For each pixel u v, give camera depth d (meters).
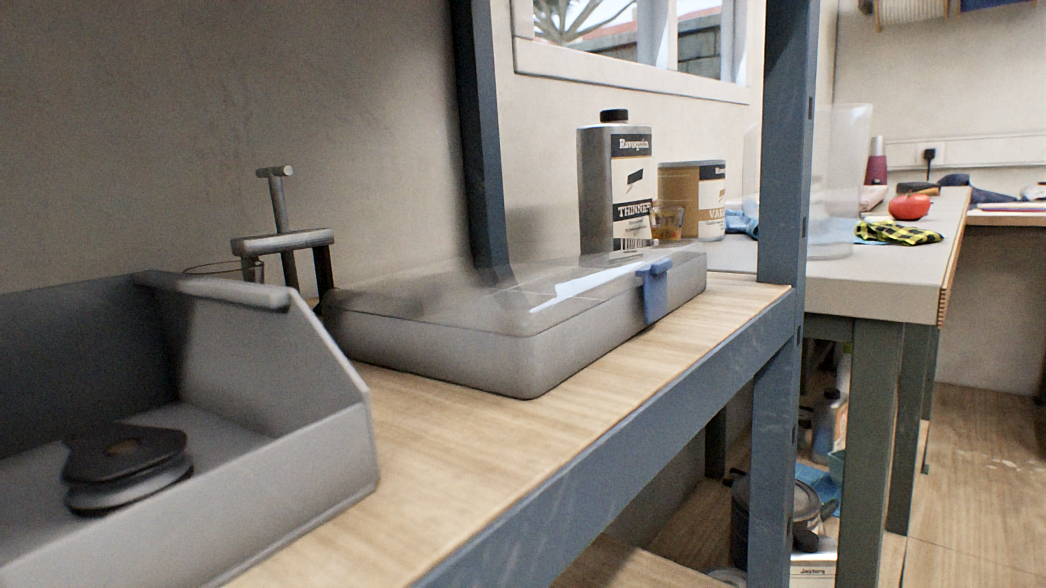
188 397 0.291
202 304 0.259
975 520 1.469
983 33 2.010
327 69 0.550
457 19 0.658
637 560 0.681
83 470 0.198
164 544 0.151
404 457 0.234
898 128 2.223
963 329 2.234
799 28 0.447
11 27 0.371
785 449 0.528
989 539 1.397
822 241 0.743
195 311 0.264
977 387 2.247
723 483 1.394
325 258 0.471
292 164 0.531
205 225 0.476
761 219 0.497
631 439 0.263
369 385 0.316
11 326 0.243
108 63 0.413
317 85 0.543
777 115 0.471
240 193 0.496
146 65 0.432
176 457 0.215
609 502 0.252
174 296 0.274
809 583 0.898
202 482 0.158
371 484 0.208
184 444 0.216
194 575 0.158
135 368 0.283
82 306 0.263
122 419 0.279
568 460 0.229
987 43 2.009
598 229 0.741
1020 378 2.157
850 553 0.627
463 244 0.720
